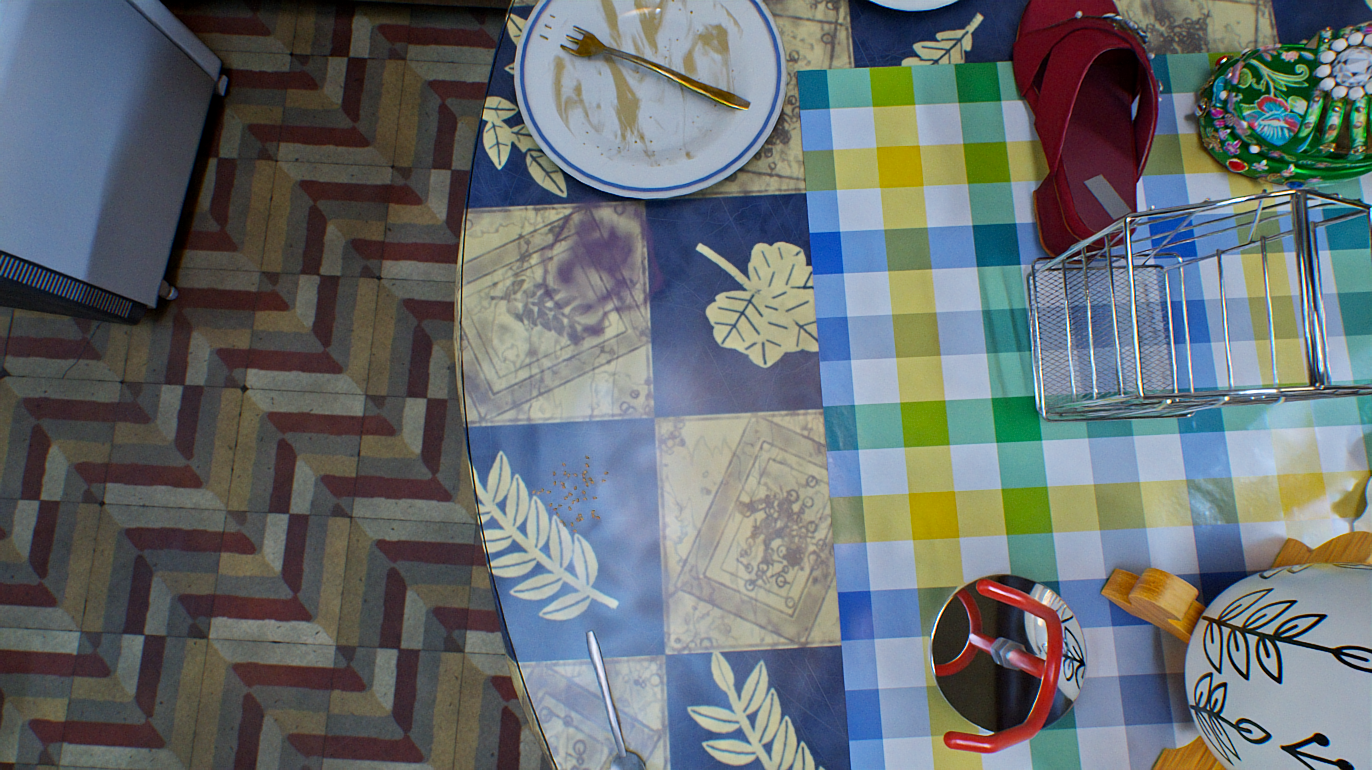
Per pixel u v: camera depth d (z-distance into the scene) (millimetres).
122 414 1283
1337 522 519
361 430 1281
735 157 539
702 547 516
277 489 1266
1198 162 557
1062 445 526
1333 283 544
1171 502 521
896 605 510
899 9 558
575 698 501
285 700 1217
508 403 530
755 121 543
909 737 498
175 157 1245
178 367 1296
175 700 1216
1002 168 556
